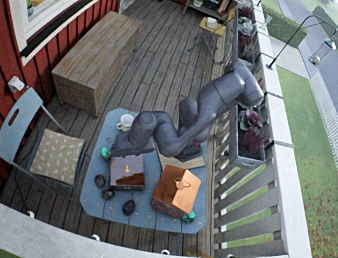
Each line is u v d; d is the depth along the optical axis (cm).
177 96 238.9
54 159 84.8
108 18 192.2
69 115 146.1
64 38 138.4
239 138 119.3
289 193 96.3
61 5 117.3
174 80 252.4
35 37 93.8
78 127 146.1
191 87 260.6
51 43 117.0
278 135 120.7
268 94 142.6
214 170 201.8
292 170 107.8
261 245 93.6
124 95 197.9
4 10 55.9
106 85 171.7
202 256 136.3
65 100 143.5
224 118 230.6
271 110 132.8
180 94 243.4
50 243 32.1
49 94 134.4
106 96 183.7
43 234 32.3
